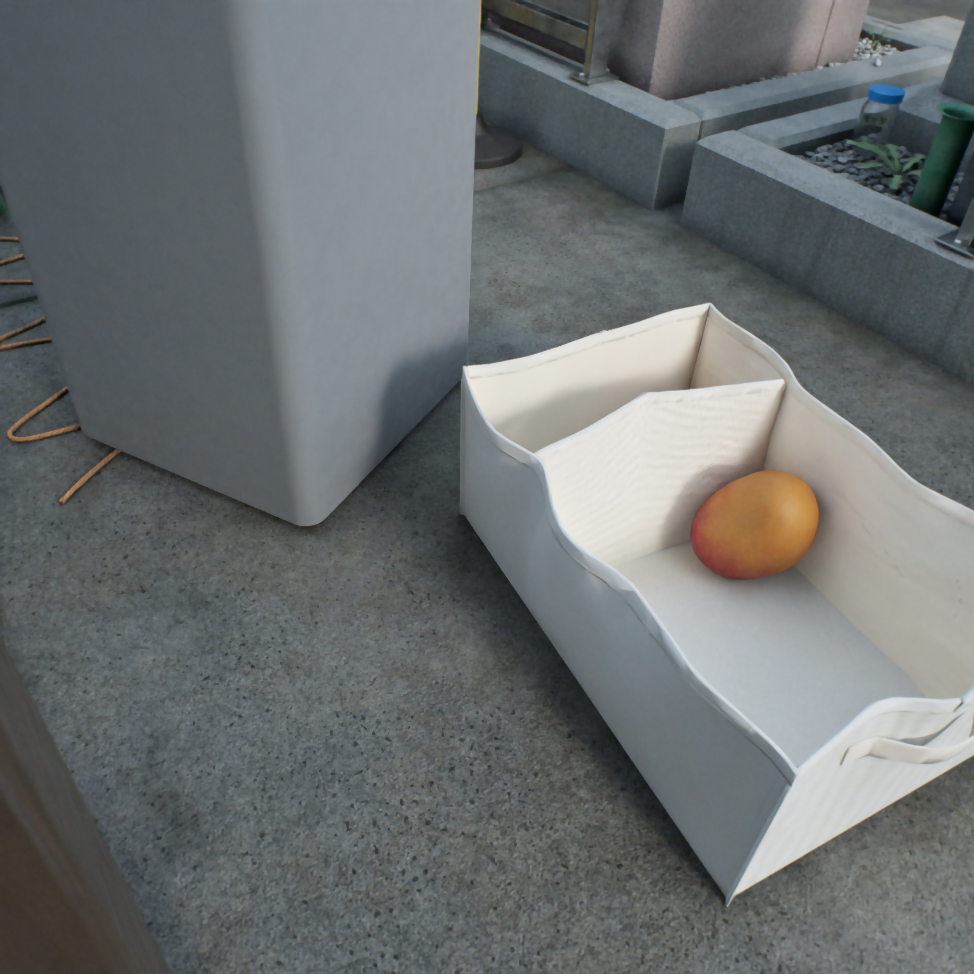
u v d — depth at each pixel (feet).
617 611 2.227
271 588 2.978
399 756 2.526
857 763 2.099
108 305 2.896
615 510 2.962
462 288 3.552
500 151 5.794
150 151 2.405
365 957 2.119
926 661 2.725
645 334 3.174
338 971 2.093
